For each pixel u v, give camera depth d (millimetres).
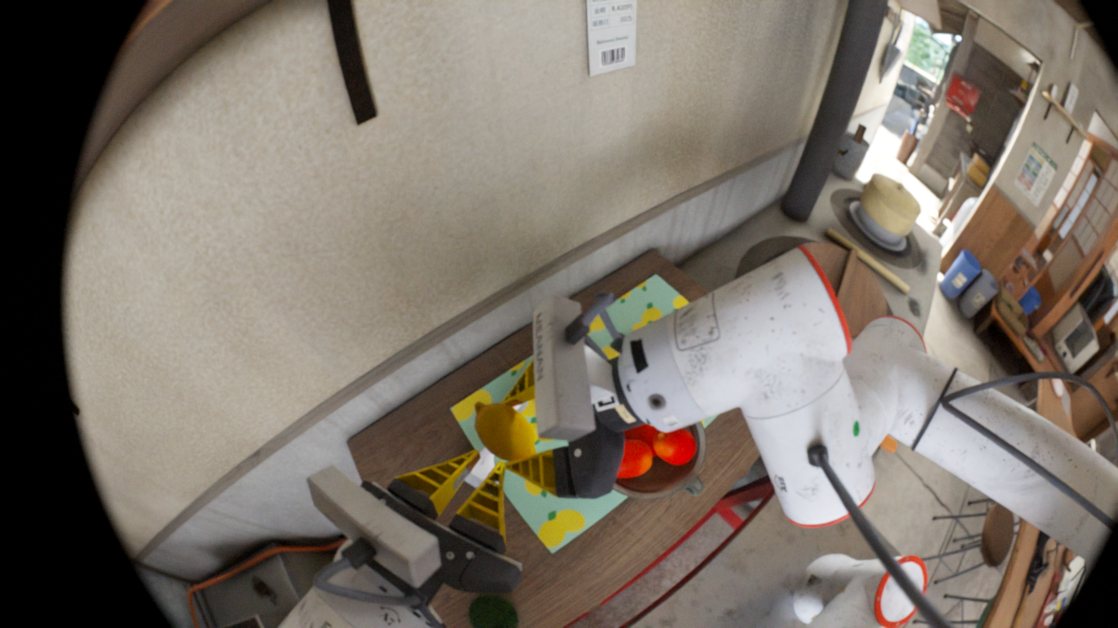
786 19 516
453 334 509
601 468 232
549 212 491
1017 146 1000
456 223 393
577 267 624
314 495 129
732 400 206
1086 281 701
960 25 2005
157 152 75
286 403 326
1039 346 1230
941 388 177
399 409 503
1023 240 1216
